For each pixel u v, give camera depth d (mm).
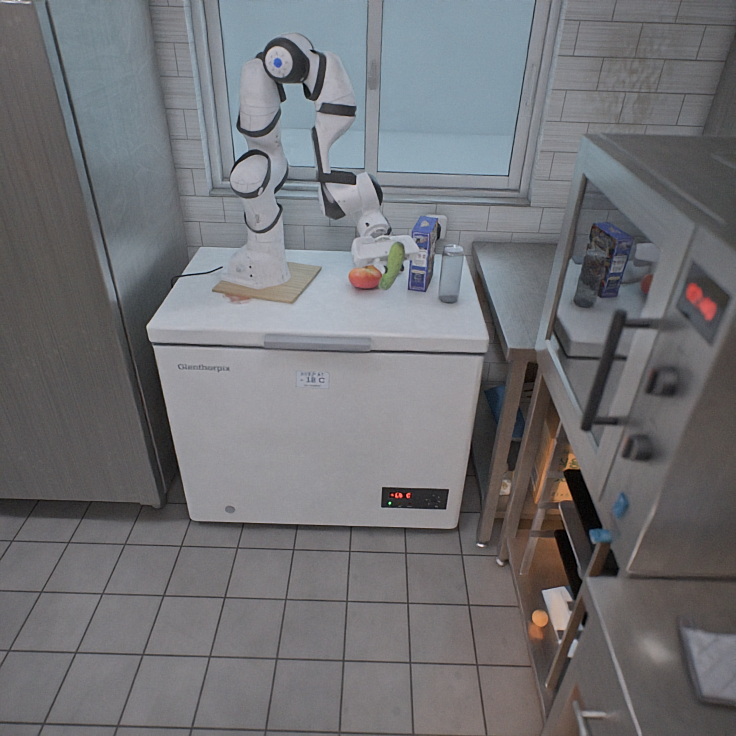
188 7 1875
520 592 1776
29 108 1325
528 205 2174
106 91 1543
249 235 1797
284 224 2229
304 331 1654
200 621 1835
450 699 1658
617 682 862
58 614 1841
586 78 1932
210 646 1768
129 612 1854
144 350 1858
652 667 866
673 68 1911
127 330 1725
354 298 1825
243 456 1927
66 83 1351
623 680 849
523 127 2100
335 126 1566
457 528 2174
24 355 1704
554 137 2037
